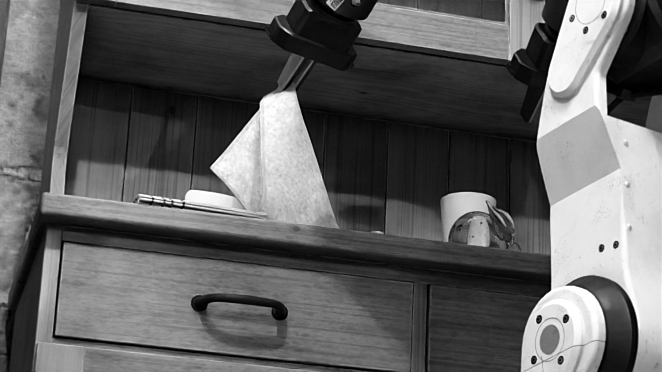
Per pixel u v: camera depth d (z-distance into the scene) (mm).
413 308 2164
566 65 1771
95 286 2063
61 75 2417
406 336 2143
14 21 2649
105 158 2580
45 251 2067
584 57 1749
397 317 2148
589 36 1750
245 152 2227
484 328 2173
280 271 2128
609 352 1642
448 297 2174
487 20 2494
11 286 2441
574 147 1764
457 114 2678
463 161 2729
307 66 2230
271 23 2206
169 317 2075
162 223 2077
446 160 2722
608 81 1826
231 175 2210
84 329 2044
